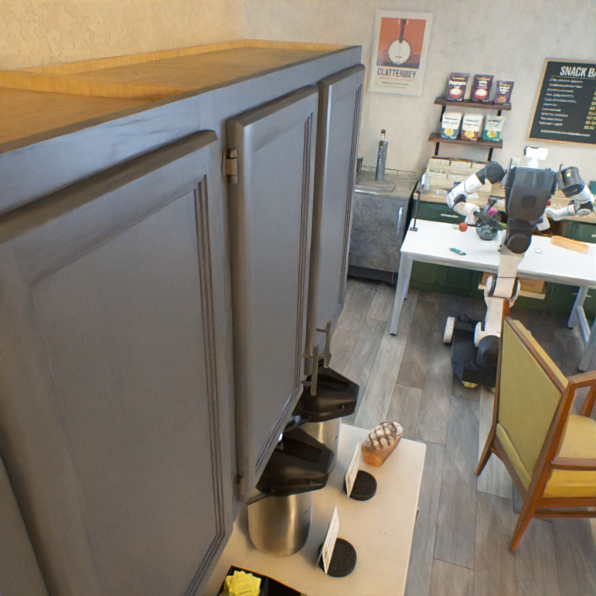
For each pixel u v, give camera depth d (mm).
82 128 406
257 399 942
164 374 584
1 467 390
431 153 4587
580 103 4058
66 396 429
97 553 519
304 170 949
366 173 4718
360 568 1392
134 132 469
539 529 2577
